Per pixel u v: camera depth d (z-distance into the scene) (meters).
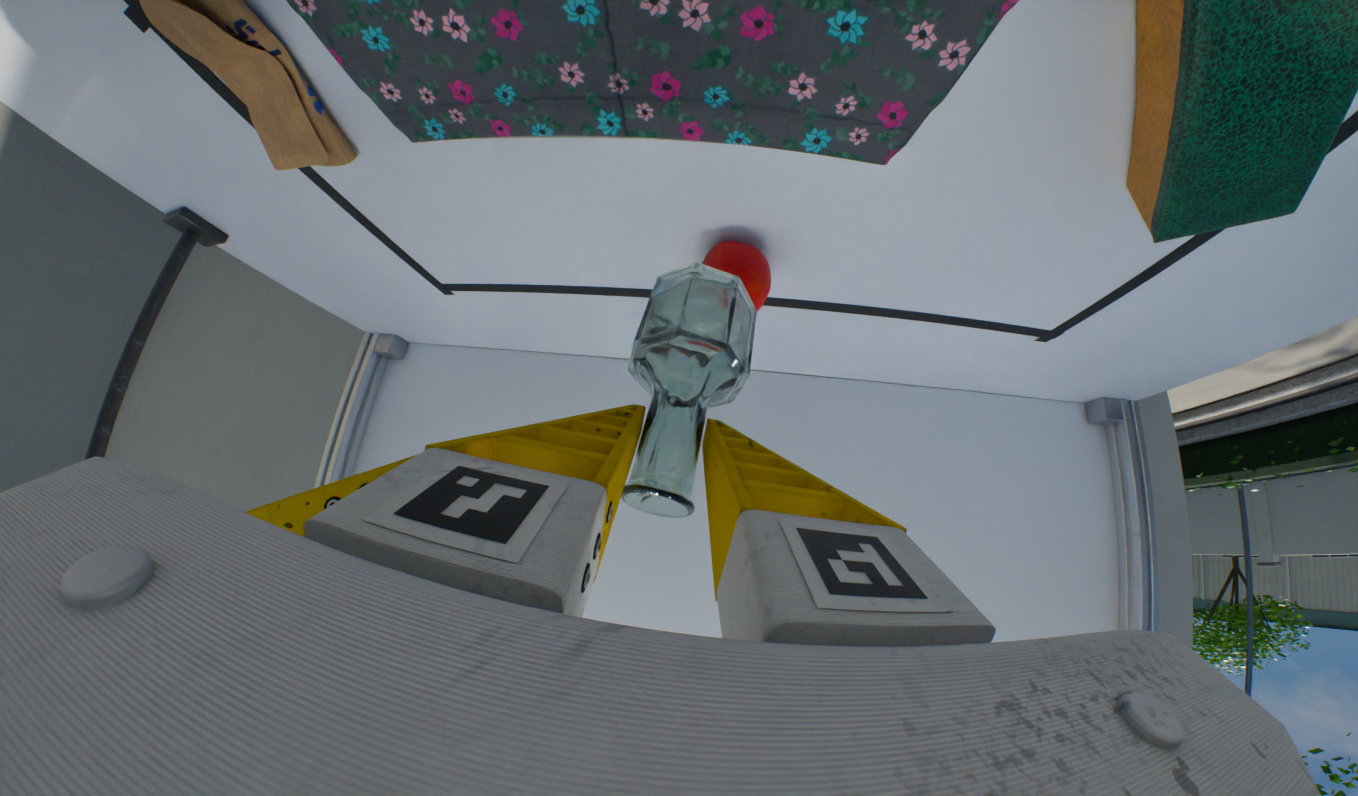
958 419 0.483
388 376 0.586
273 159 0.172
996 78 0.127
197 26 0.087
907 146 0.174
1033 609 0.390
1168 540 0.595
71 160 0.670
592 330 0.467
